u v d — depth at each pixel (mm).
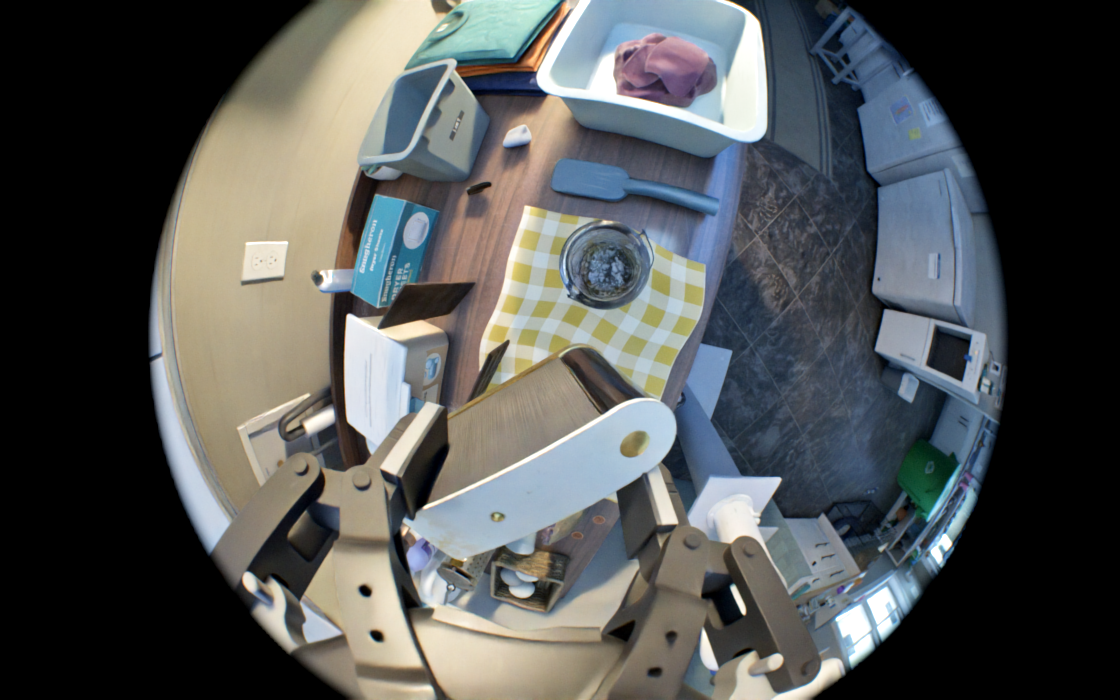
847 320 1193
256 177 162
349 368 342
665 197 337
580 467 73
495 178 397
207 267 111
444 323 454
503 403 105
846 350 1225
